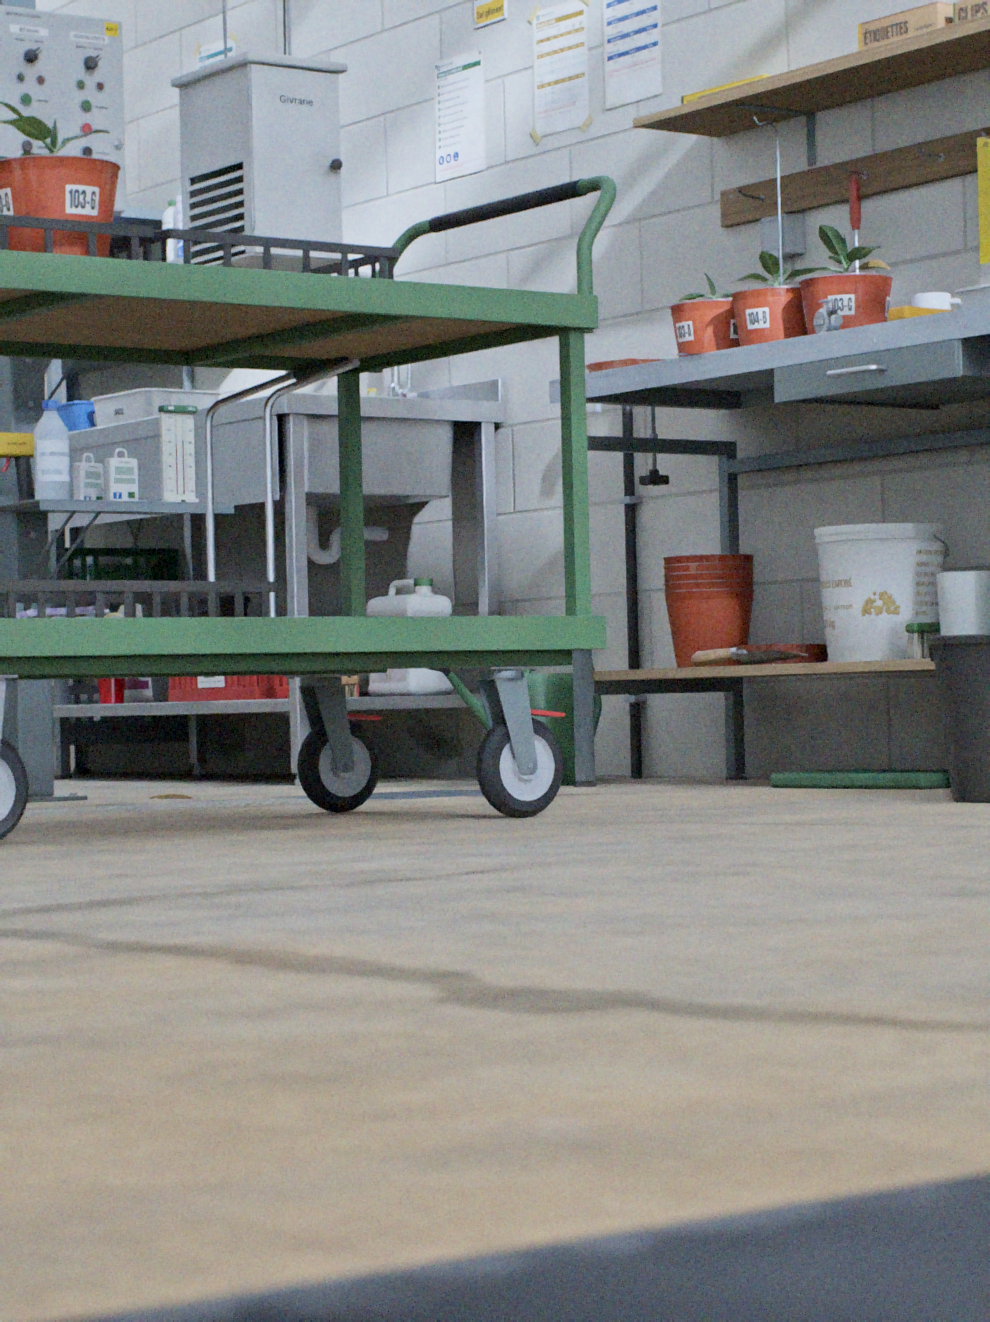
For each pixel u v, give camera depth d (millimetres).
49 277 4032
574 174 6849
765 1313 830
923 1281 869
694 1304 845
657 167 6601
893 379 5299
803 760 6231
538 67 6954
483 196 7142
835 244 5874
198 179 6316
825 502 6165
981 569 5801
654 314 6616
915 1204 1000
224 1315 846
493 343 4792
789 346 5530
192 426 6055
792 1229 959
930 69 5774
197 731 8177
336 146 6216
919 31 5709
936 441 5817
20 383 6060
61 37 5949
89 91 5983
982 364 5205
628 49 6678
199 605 7494
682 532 6546
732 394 6341
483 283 7147
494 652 4519
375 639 4331
